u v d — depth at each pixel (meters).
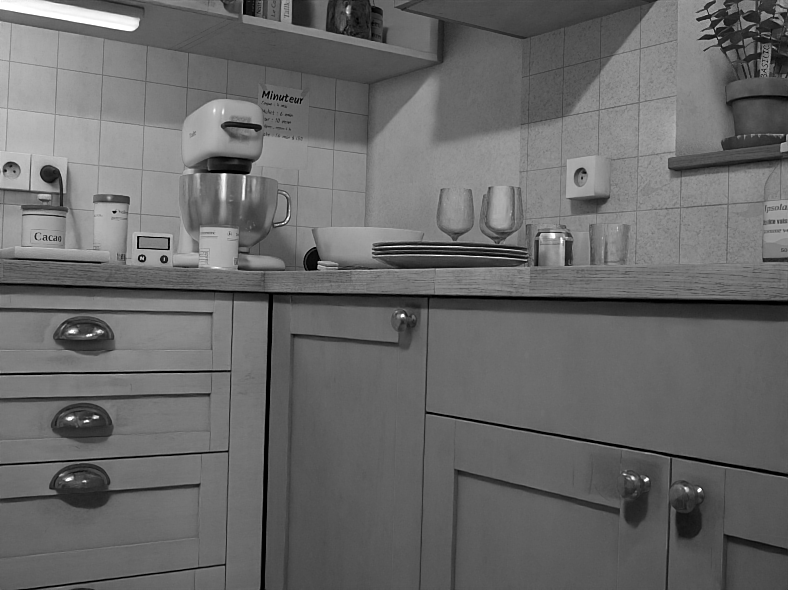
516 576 1.288
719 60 1.912
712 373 1.038
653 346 1.105
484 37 2.305
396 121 2.589
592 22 2.020
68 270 1.628
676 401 1.076
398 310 1.462
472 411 1.360
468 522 1.372
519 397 1.283
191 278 1.752
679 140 1.844
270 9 2.283
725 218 1.741
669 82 1.852
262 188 1.970
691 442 1.057
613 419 1.150
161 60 2.363
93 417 1.649
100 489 1.681
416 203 2.505
